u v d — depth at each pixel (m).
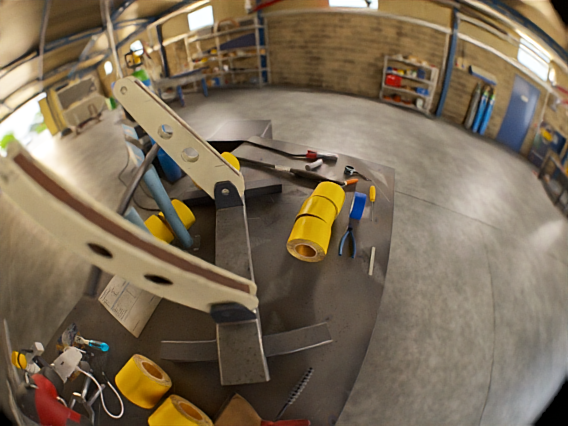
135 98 0.453
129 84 0.418
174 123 0.543
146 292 0.609
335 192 0.764
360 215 0.758
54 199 0.153
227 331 0.458
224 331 0.458
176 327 0.523
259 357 0.405
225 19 4.974
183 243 0.733
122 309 0.546
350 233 0.763
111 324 0.495
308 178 1.056
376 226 0.786
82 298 0.548
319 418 0.312
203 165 0.670
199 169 0.678
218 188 0.727
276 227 0.822
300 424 0.294
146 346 0.460
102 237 0.205
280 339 0.454
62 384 0.145
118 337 0.464
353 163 1.149
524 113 2.335
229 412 0.324
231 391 0.383
